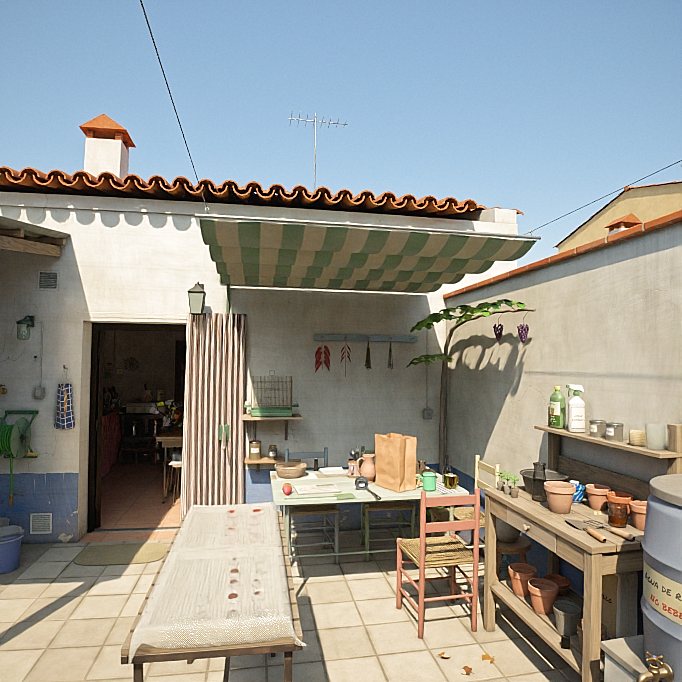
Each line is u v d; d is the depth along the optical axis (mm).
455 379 4403
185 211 4219
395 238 2655
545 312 3029
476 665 2382
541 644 2559
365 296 4511
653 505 1560
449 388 4537
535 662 2399
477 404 3952
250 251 2977
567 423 2787
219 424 4159
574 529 2065
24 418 3772
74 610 2850
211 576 1701
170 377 7475
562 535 2045
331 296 4450
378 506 3732
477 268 3323
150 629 1289
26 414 3920
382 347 4519
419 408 4560
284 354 4345
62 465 3954
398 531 4364
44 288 3986
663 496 1510
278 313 4352
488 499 2730
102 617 2784
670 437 1992
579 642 2064
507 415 3470
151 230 4176
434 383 4599
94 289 4066
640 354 2250
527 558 3157
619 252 2395
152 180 4064
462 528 2694
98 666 2318
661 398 2121
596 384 2550
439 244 2733
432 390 4593
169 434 5253
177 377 7691
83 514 4089
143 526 4387
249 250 2969
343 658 2444
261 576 1715
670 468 1986
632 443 2136
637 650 1658
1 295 3923
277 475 3493
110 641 2540
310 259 3102
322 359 4336
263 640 1342
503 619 2828
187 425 4082
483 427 3837
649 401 2189
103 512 4761
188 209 4224
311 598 3088
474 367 4021
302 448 4337
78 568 3445
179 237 4219
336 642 2589
